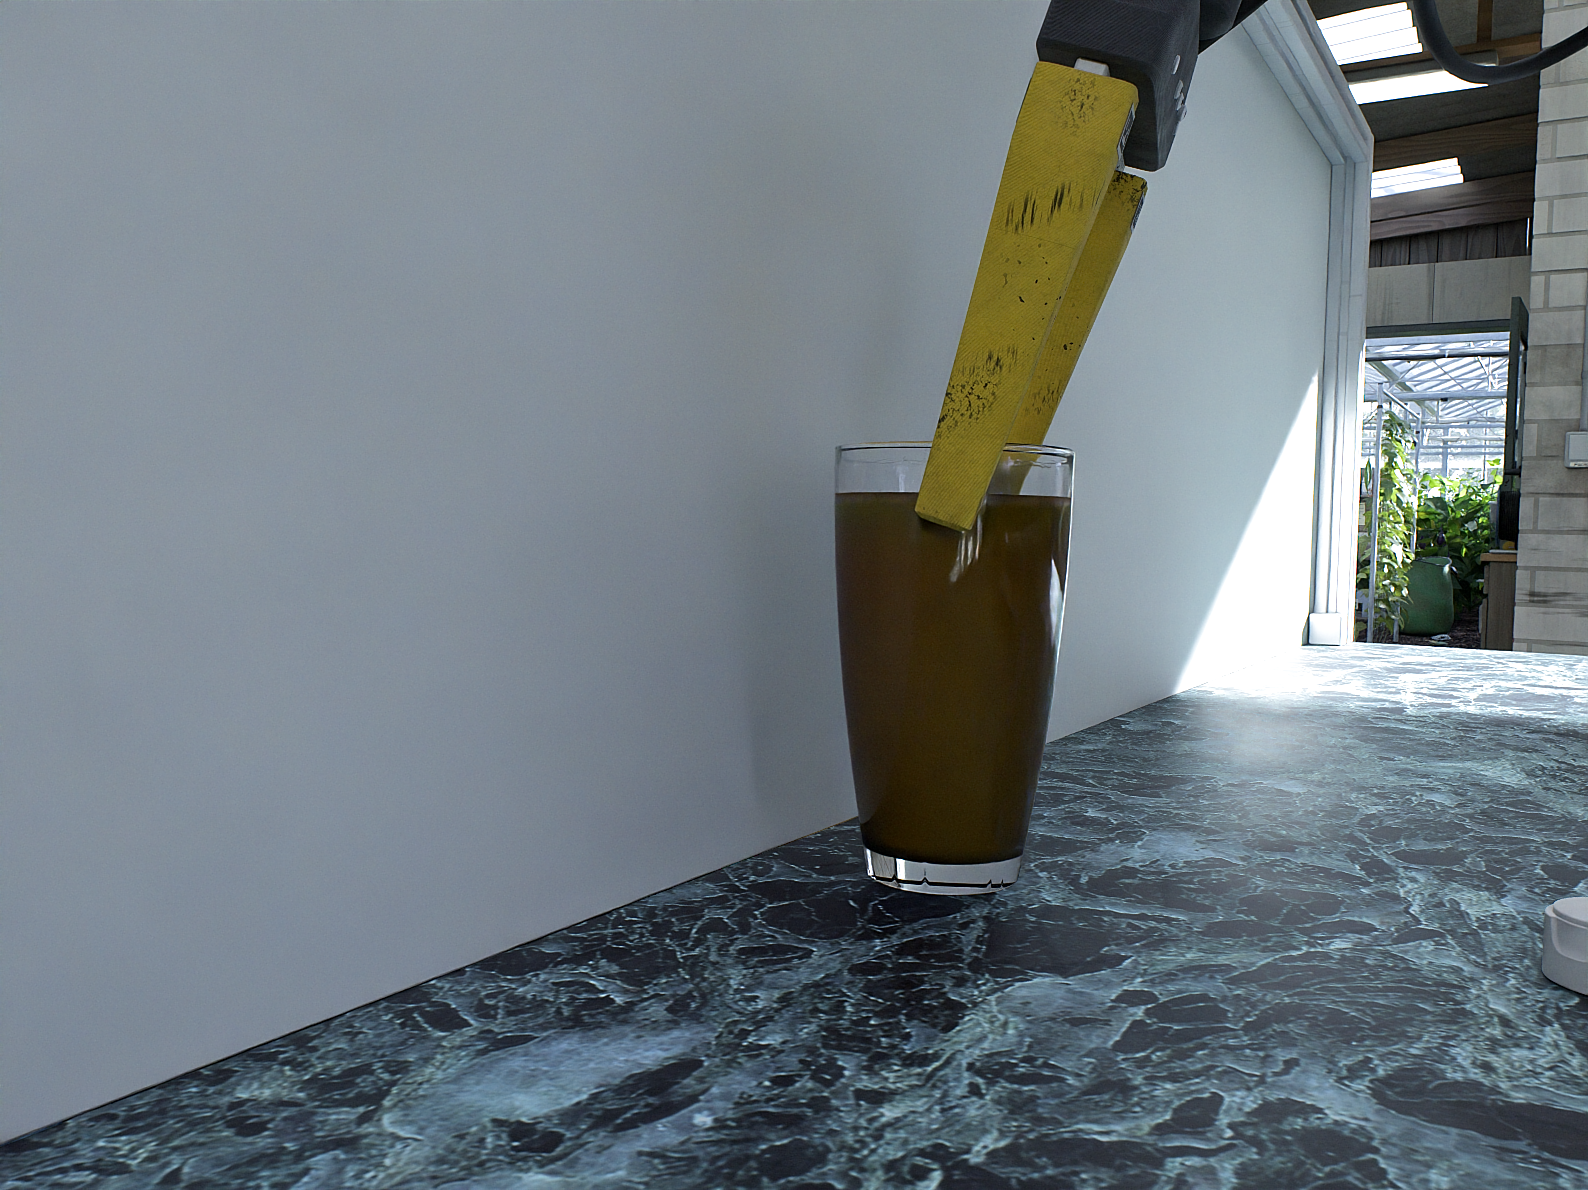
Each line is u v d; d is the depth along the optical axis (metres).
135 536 0.275
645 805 0.433
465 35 0.350
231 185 0.291
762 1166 0.256
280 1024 0.312
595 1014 0.332
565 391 0.390
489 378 0.363
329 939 0.324
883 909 0.429
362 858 0.332
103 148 0.266
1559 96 2.874
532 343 0.377
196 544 0.288
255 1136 0.263
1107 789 0.636
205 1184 0.244
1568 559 2.892
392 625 0.337
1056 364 0.496
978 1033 0.325
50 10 0.256
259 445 0.300
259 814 0.305
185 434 0.284
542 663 0.387
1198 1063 0.310
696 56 0.440
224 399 0.292
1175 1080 0.300
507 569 0.372
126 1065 0.279
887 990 0.354
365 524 0.328
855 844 0.516
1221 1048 0.319
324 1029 0.319
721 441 0.462
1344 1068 0.309
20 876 0.258
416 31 0.335
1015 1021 0.334
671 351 0.435
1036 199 0.393
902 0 0.567
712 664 0.463
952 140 0.618
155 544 0.279
